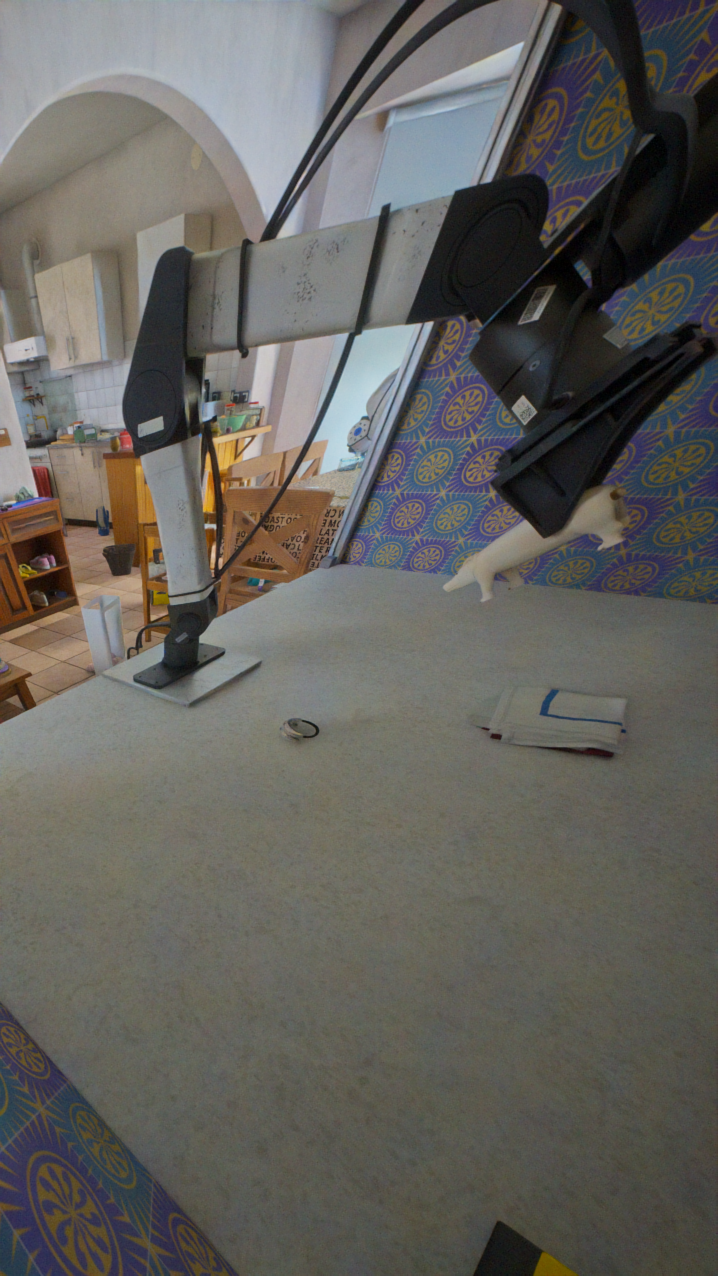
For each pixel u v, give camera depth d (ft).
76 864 1.417
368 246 0.872
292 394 10.172
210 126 6.308
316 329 1.002
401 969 1.067
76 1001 1.095
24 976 1.158
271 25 5.903
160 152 8.482
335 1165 0.820
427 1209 0.766
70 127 7.944
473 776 1.514
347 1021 0.996
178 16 5.315
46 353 12.300
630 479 2.067
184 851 1.409
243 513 5.118
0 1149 0.565
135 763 1.768
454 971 1.051
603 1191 0.759
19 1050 0.916
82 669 7.644
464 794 1.458
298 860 1.335
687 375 0.895
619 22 0.641
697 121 0.664
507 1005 0.985
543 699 1.702
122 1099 0.933
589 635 2.116
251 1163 0.835
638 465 2.020
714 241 1.535
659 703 1.691
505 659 2.039
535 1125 0.831
